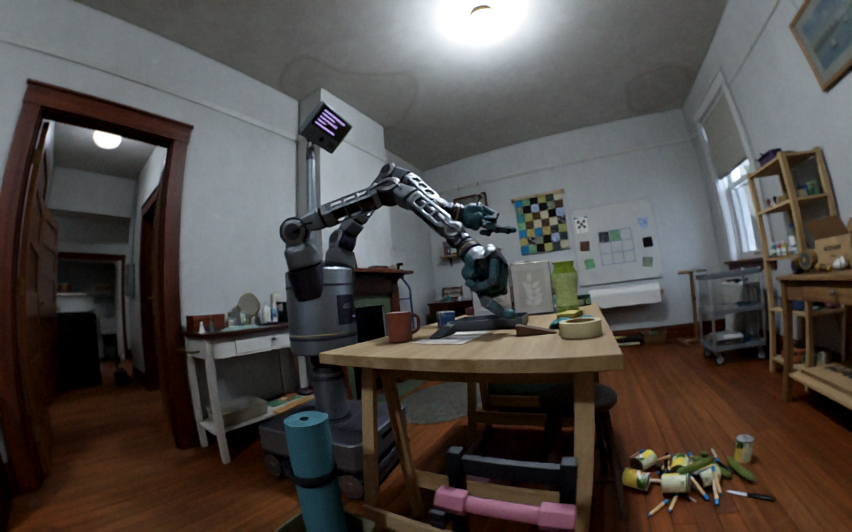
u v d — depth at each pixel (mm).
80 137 2183
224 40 1749
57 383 2063
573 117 3372
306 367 2465
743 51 1376
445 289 4514
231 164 2061
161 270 1562
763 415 991
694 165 2884
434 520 373
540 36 2072
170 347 1532
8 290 789
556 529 305
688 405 1402
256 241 2213
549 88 2801
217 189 1952
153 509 864
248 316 2074
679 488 751
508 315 844
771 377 1313
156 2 1234
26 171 882
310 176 1567
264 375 2105
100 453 1202
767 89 1292
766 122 1426
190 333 1504
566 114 3307
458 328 1050
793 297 985
